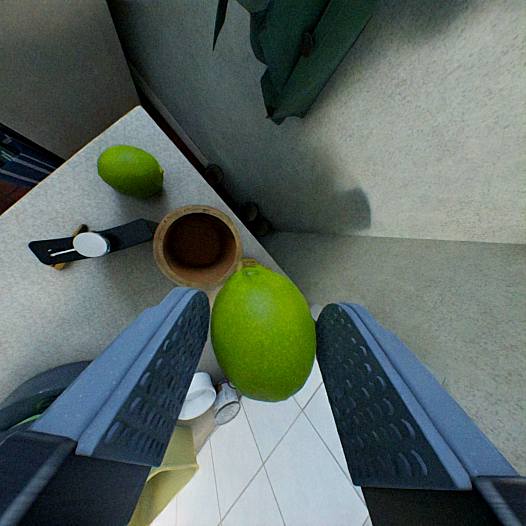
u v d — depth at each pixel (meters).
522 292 0.238
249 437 0.355
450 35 0.174
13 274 0.168
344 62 0.252
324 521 0.216
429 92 0.218
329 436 0.274
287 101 0.233
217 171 0.823
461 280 0.299
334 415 0.051
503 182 0.234
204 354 0.334
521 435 0.171
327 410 0.300
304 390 0.349
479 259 0.300
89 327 0.218
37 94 0.401
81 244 0.116
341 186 0.452
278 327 0.052
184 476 0.309
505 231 0.276
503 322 0.233
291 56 0.175
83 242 0.116
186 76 0.503
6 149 0.499
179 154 0.218
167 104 0.712
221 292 0.070
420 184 0.315
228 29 0.321
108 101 0.570
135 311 0.244
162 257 0.165
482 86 0.186
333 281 0.505
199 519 0.309
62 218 0.177
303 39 0.154
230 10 0.293
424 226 0.375
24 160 0.501
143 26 0.452
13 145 0.598
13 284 0.170
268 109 0.251
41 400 0.175
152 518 0.285
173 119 0.770
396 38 0.201
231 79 0.410
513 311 0.233
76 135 0.577
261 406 0.386
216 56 0.385
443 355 0.253
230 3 0.284
